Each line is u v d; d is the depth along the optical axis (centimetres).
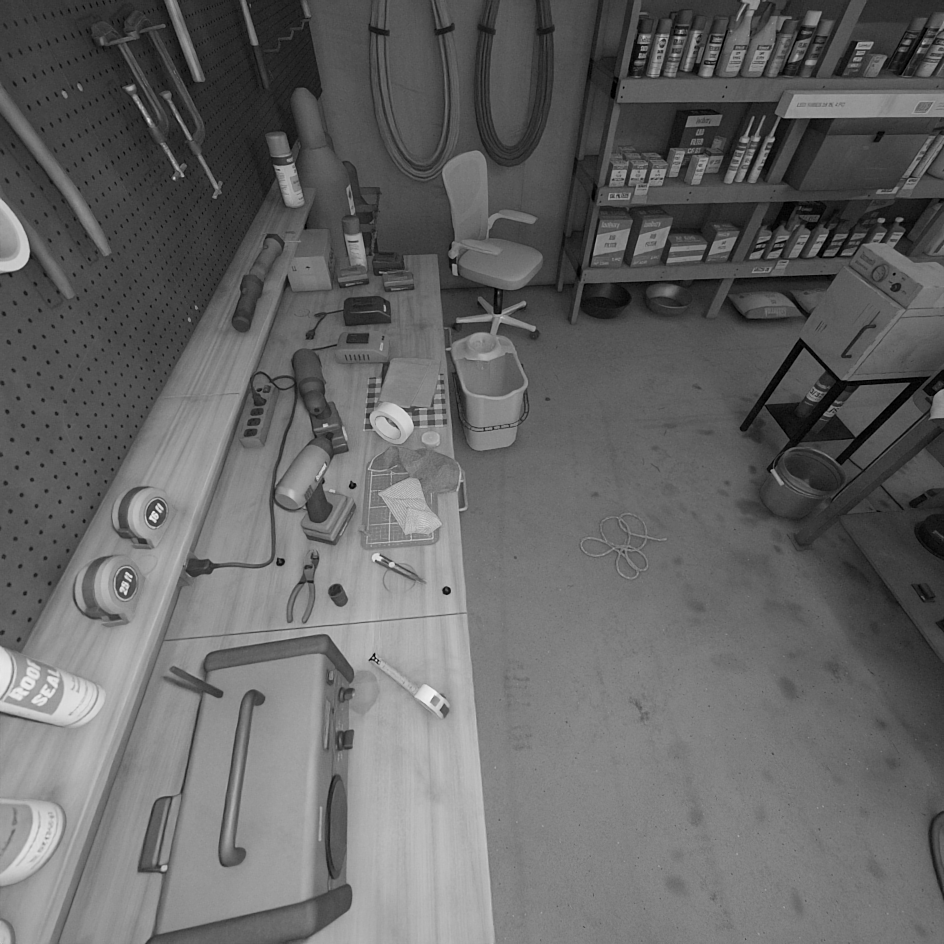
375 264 173.9
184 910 48.5
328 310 161.2
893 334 169.8
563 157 288.1
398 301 165.8
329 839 56.7
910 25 226.3
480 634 179.1
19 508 56.8
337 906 55.4
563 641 177.8
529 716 160.6
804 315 334.2
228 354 99.1
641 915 128.4
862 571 199.4
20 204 59.9
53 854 45.6
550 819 142.0
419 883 64.7
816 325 196.8
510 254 282.3
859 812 144.3
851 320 180.1
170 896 49.1
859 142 236.1
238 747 54.2
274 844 52.1
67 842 46.2
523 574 196.1
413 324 156.3
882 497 226.1
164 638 86.4
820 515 193.5
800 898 131.2
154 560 66.8
